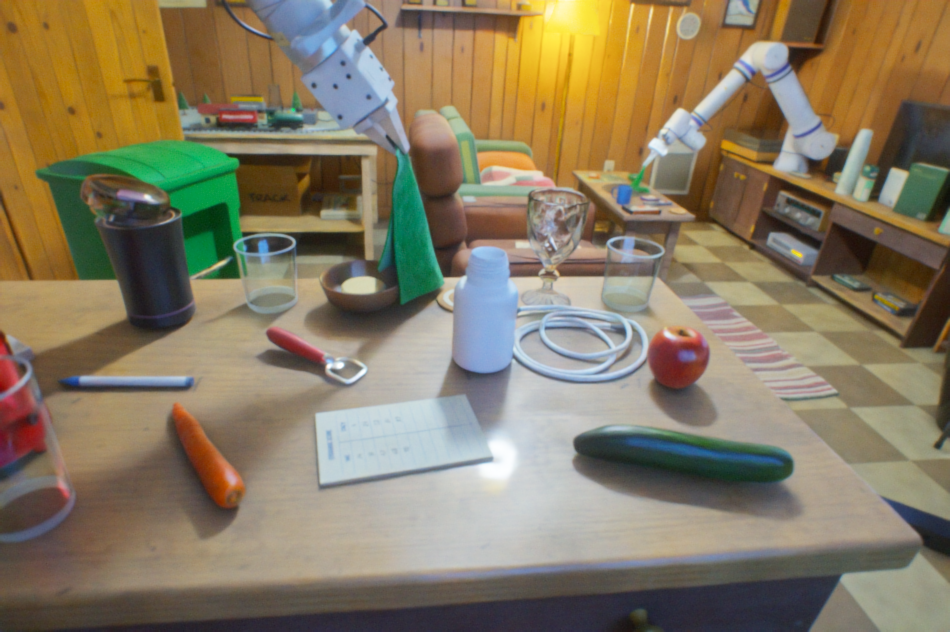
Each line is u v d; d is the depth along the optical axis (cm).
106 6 226.9
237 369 63.0
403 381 62.3
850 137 335.3
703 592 50.0
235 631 45.8
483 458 51.3
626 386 63.2
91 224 198.5
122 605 38.4
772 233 355.9
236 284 82.9
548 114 376.4
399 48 347.2
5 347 46.0
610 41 357.6
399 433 53.8
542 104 372.8
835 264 316.1
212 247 232.3
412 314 76.6
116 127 249.5
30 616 38.0
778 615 53.4
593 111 378.5
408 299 76.3
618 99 376.3
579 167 396.9
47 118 243.4
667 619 51.6
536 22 347.7
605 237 385.0
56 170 193.8
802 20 342.1
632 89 373.9
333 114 64.0
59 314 72.6
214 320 72.9
